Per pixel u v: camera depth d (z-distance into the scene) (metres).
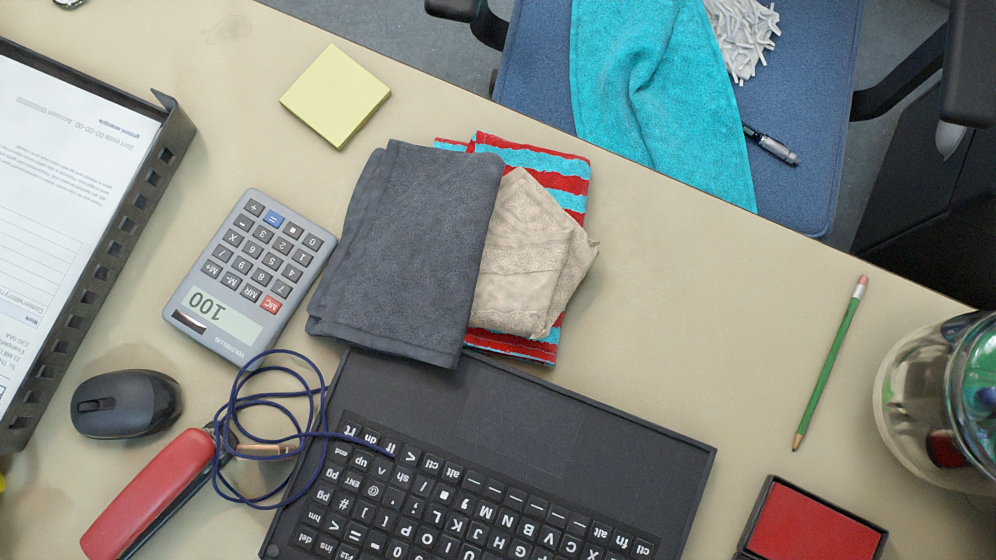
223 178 0.782
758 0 1.100
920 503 0.719
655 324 0.752
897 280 0.758
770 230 0.768
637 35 1.052
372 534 0.698
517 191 0.744
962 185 1.133
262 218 0.760
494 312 0.709
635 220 0.771
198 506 0.724
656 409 0.737
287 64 0.804
